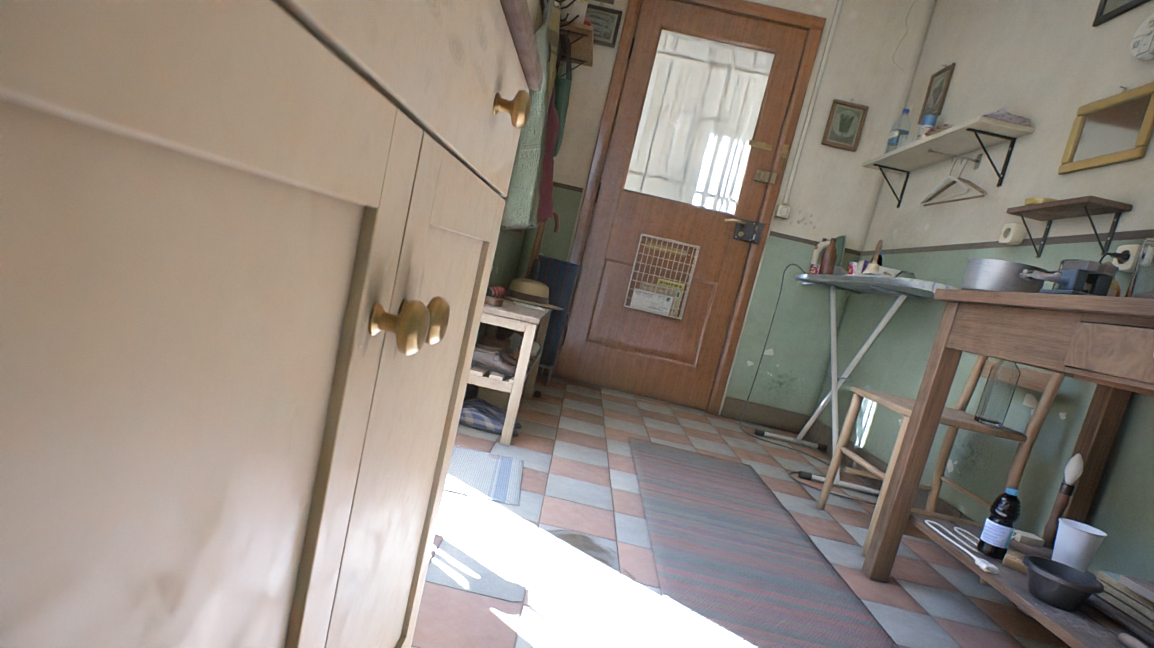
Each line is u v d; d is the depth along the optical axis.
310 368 0.329
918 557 2.003
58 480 0.175
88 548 0.193
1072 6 2.254
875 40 3.396
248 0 0.196
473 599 1.186
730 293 3.612
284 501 0.336
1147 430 1.593
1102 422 1.641
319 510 0.377
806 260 3.565
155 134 0.170
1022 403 2.043
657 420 3.169
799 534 1.943
